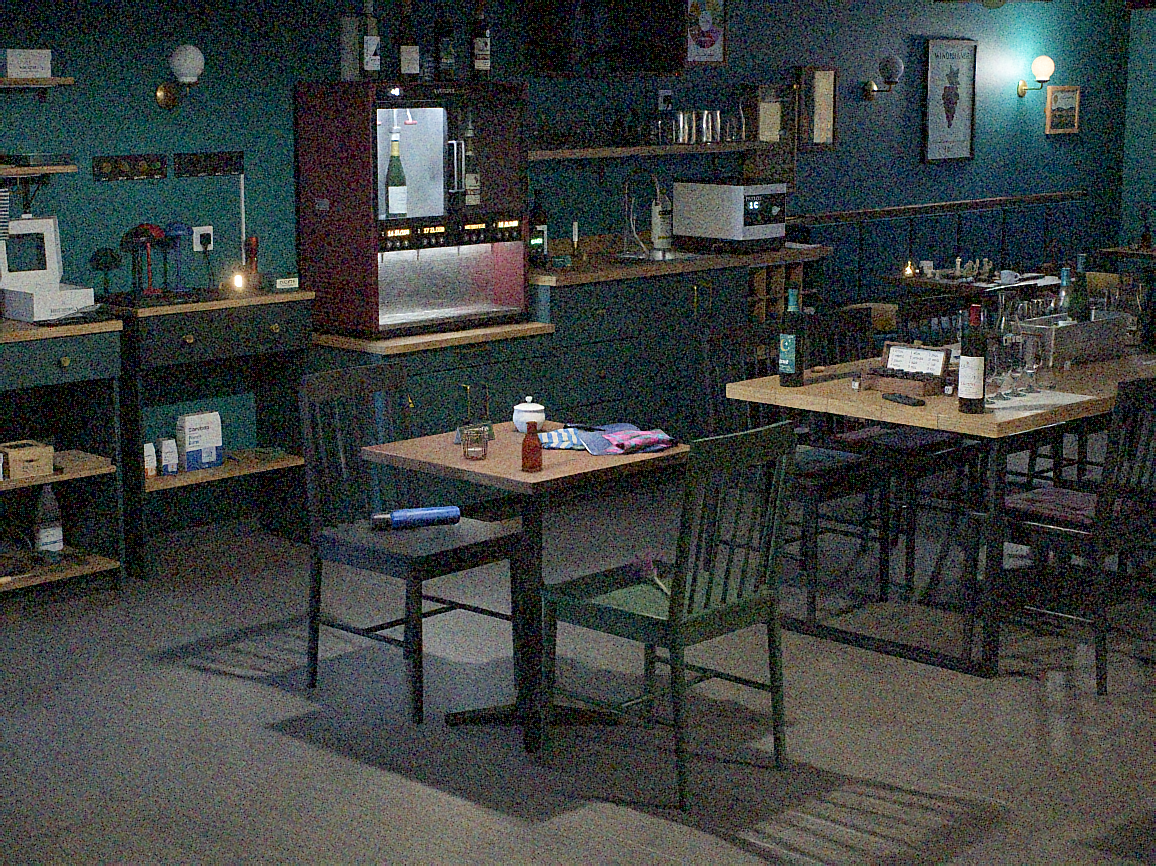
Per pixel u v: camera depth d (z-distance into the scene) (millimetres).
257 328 6927
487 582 6736
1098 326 6569
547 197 8323
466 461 4978
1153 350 6822
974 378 5561
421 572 5243
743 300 8455
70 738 5179
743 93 9153
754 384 6081
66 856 4413
